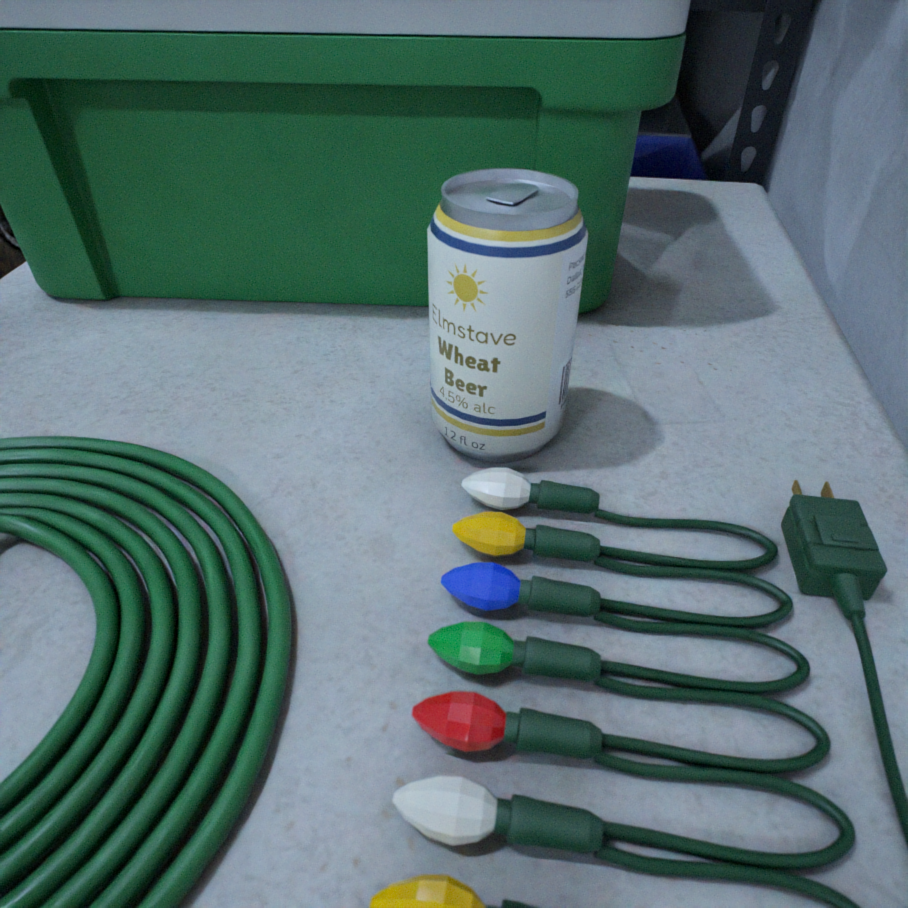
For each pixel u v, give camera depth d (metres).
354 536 0.303
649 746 0.226
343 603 0.275
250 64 0.348
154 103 0.394
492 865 0.202
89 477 0.321
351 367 0.407
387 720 0.237
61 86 0.391
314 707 0.240
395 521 0.310
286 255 0.446
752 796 0.218
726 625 0.263
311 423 0.365
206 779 0.213
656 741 0.232
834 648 0.260
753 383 0.397
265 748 0.223
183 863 0.194
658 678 0.246
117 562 0.279
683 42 0.348
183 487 0.314
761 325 0.448
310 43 0.340
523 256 0.268
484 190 0.293
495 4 0.327
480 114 0.388
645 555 0.290
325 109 0.391
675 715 0.239
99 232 0.444
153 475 0.321
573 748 0.218
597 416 0.371
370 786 0.220
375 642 0.261
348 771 0.223
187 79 0.354
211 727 0.235
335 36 0.338
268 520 0.310
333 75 0.349
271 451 0.347
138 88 0.389
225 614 0.261
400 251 0.440
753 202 0.620
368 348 0.424
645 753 0.227
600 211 0.404
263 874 0.200
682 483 0.331
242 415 0.370
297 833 0.209
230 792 0.210
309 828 0.210
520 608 0.273
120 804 0.208
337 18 0.335
